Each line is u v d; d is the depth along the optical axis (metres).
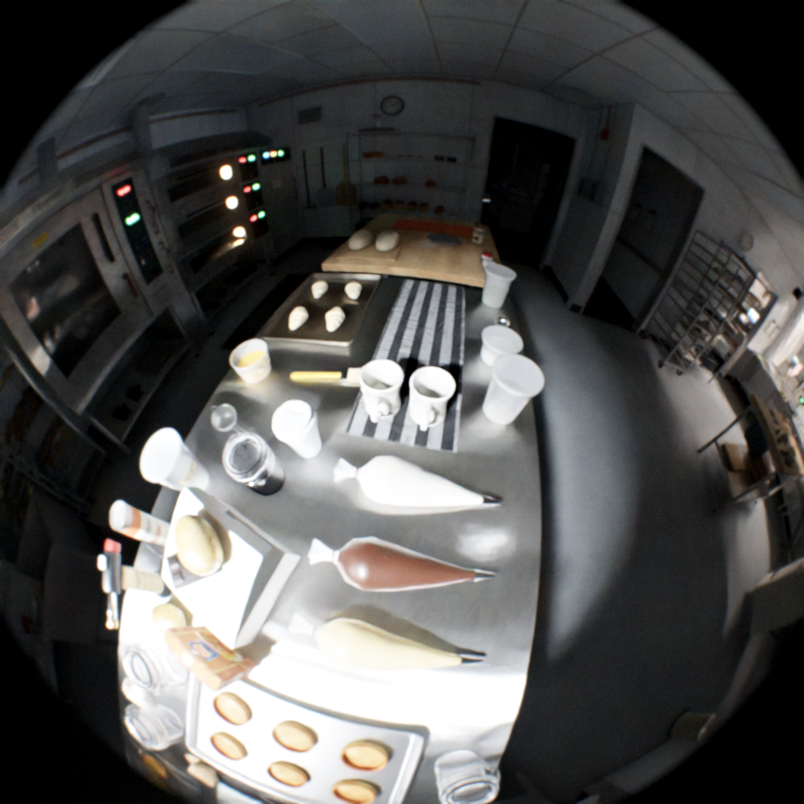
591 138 1.483
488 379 0.705
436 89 1.592
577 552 1.152
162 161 0.739
